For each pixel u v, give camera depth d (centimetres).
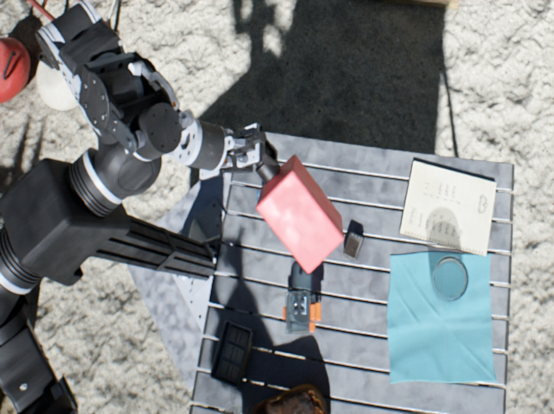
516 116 204.1
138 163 77.8
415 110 206.1
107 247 87.5
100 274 181.2
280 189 73.4
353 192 119.2
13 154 200.2
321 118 205.5
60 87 192.7
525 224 187.4
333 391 102.1
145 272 138.2
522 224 187.5
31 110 208.1
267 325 107.5
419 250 113.7
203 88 211.4
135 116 61.8
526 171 195.3
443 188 118.0
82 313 175.5
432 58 214.8
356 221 116.5
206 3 227.5
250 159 68.5
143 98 64.1
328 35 220.0
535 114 204.2
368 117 205.4
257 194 109.1
